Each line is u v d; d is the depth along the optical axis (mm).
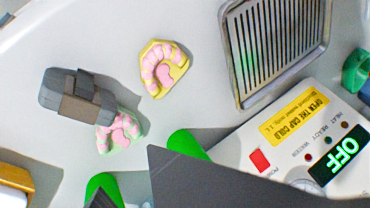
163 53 252
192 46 291
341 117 325
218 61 320
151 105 307
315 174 289
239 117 397
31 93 233
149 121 319
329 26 340
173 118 335
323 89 370
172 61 266
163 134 342
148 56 251
